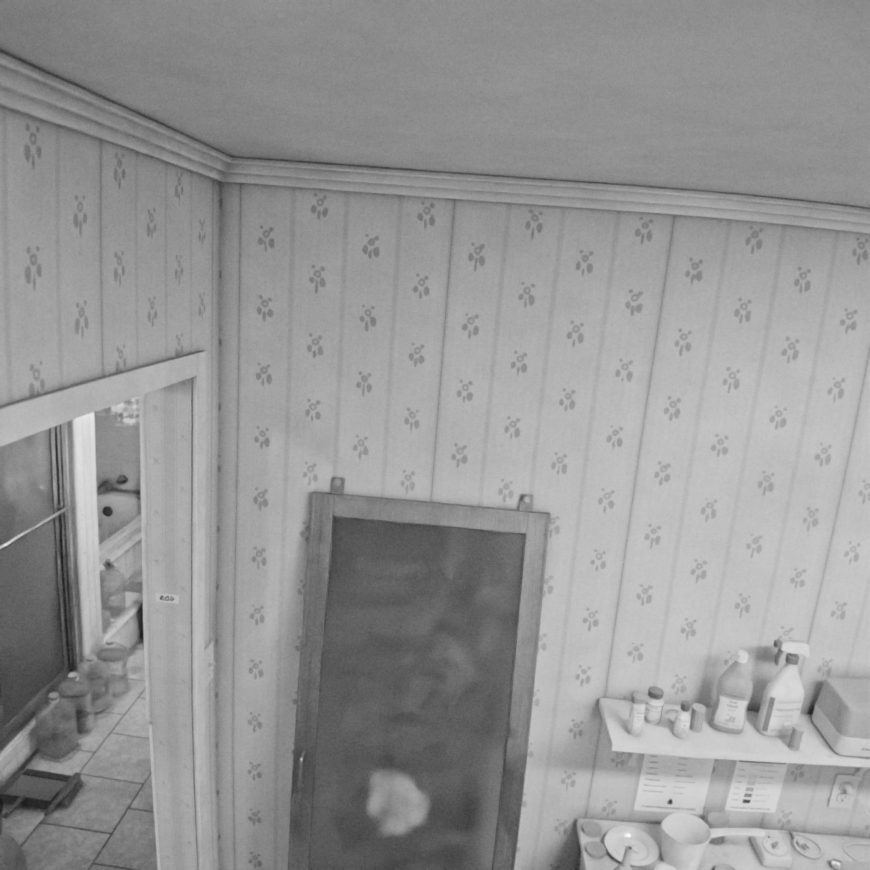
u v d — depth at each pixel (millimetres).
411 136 1239
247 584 1931
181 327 1551
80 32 739
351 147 1402
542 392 1769
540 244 1693
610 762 1984
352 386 1795
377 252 1719
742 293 1691
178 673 1798
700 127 992
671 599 1868
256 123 1225
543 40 685
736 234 1663
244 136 1366
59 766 3115
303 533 1889
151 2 640
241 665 1985
